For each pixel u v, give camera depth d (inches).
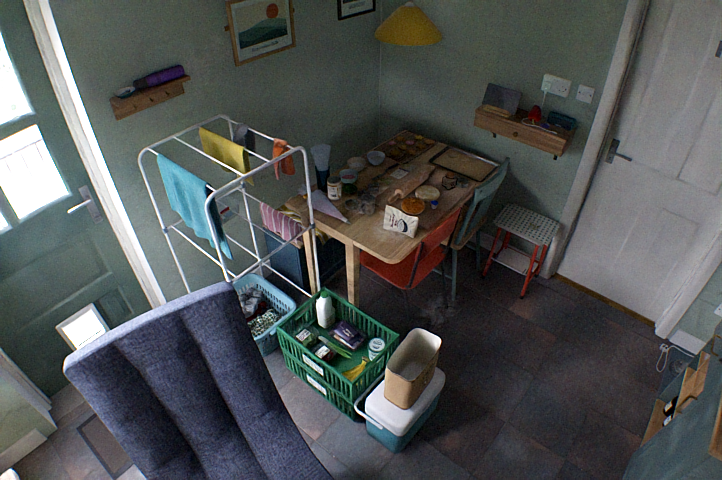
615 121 82.39
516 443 78.41
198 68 72.97
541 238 95.09
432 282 111.87
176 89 70.94
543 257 107.38
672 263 88.76
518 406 84.47
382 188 93.11
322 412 84.97
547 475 73.04
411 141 106.63
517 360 93.03
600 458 74.48
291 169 73.10
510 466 74.98
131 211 75.09
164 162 66.42
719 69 63.41
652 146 79.61
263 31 79.48
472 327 100.51
